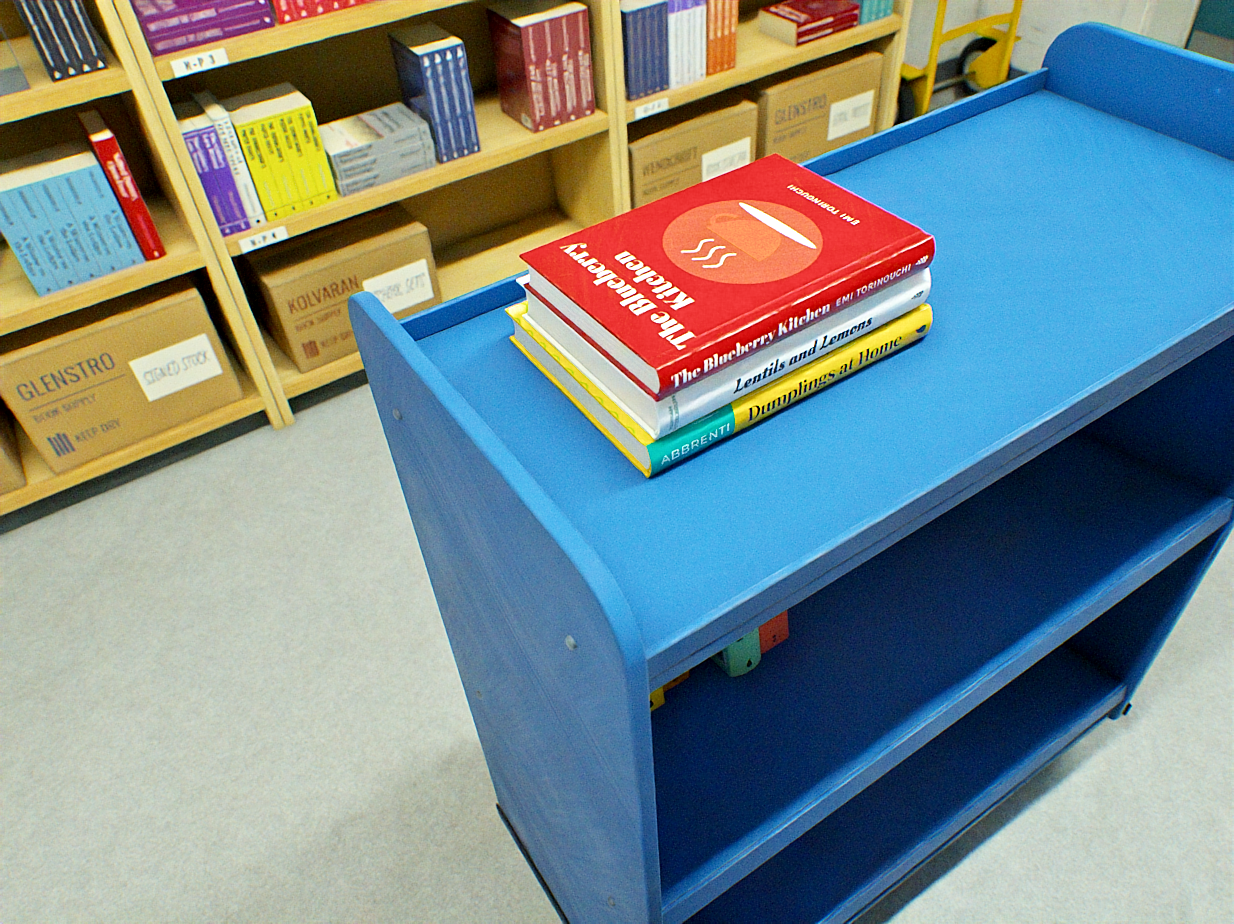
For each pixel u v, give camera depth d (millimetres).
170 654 1667
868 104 2569
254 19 1620
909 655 919
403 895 1342
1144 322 709
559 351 673
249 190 1778
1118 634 1255
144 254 1746
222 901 1349
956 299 743
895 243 641
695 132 2298
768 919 1094
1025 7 2930
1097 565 978
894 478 605
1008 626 930
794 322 602
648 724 521
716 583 551
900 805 1186
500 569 625
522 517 520
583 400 664
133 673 1642
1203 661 1547
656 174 2306
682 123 2311
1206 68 866
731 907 1112
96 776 1502
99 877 1384
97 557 1844
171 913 1341
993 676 886
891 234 649
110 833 1432
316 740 1528
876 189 875
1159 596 1170
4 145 1757
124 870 1390
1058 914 1277
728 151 2391
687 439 611
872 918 1286
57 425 1818
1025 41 2978
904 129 923
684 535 580
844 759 835
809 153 2556
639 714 508
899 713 866
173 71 1573
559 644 573
